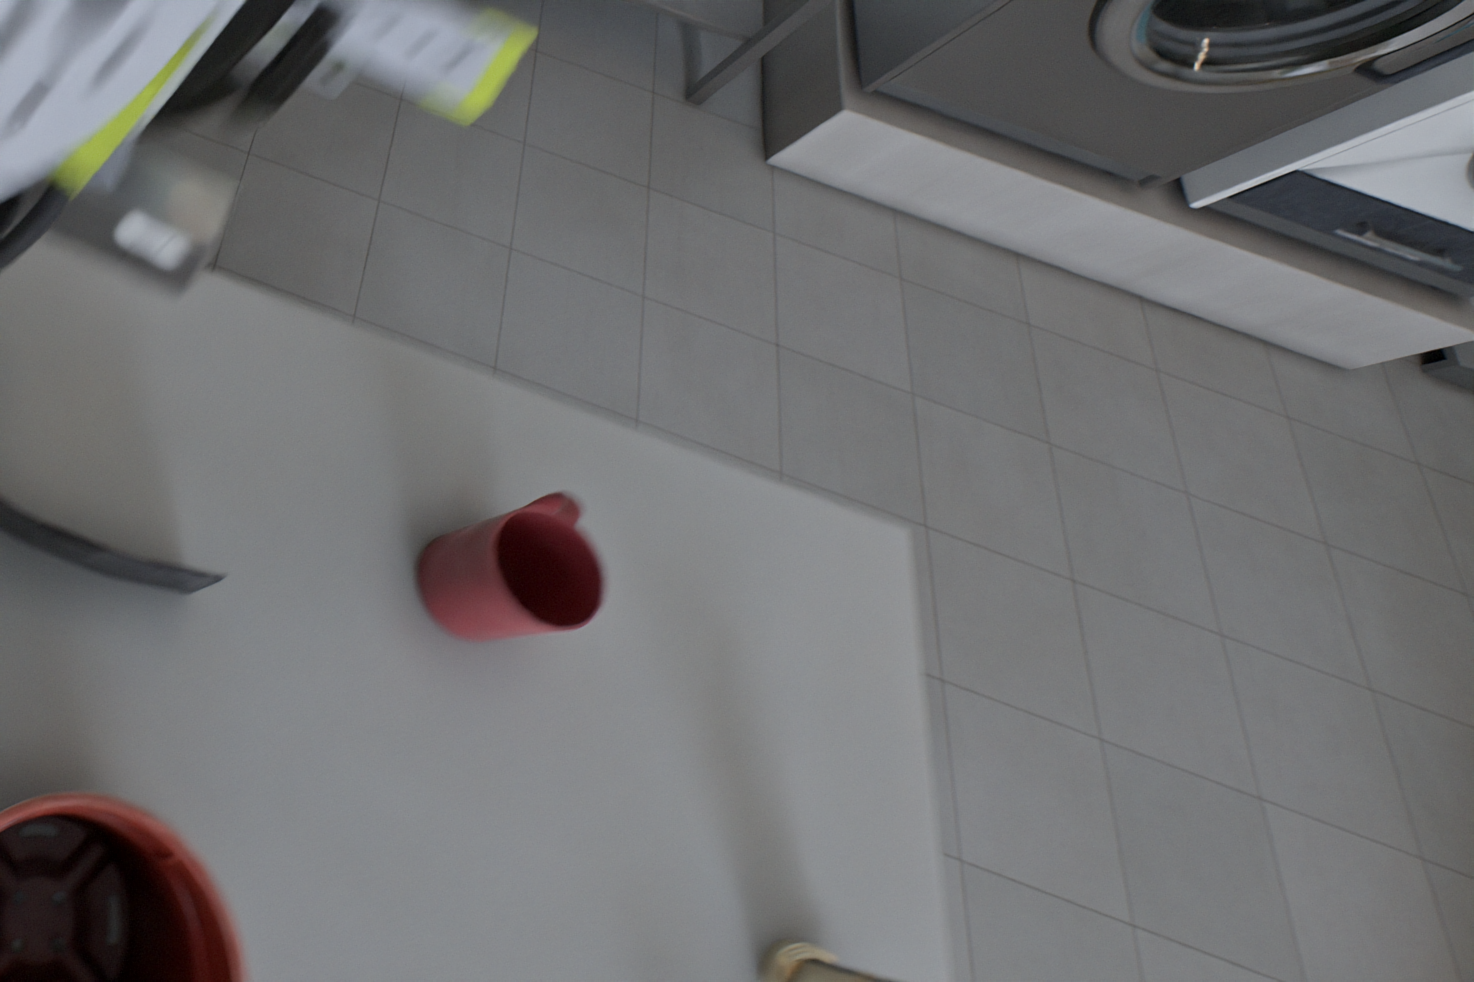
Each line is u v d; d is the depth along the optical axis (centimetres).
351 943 55.2
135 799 57.0
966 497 174.4
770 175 203.5
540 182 194.1
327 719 60.5
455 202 188.9
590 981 56.0
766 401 177.9
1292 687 166.1
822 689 65.7
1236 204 183.1
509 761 60.9
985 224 199.3
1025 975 139.5
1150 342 197.0
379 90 199.3
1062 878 146.4
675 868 59.3
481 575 57.4
